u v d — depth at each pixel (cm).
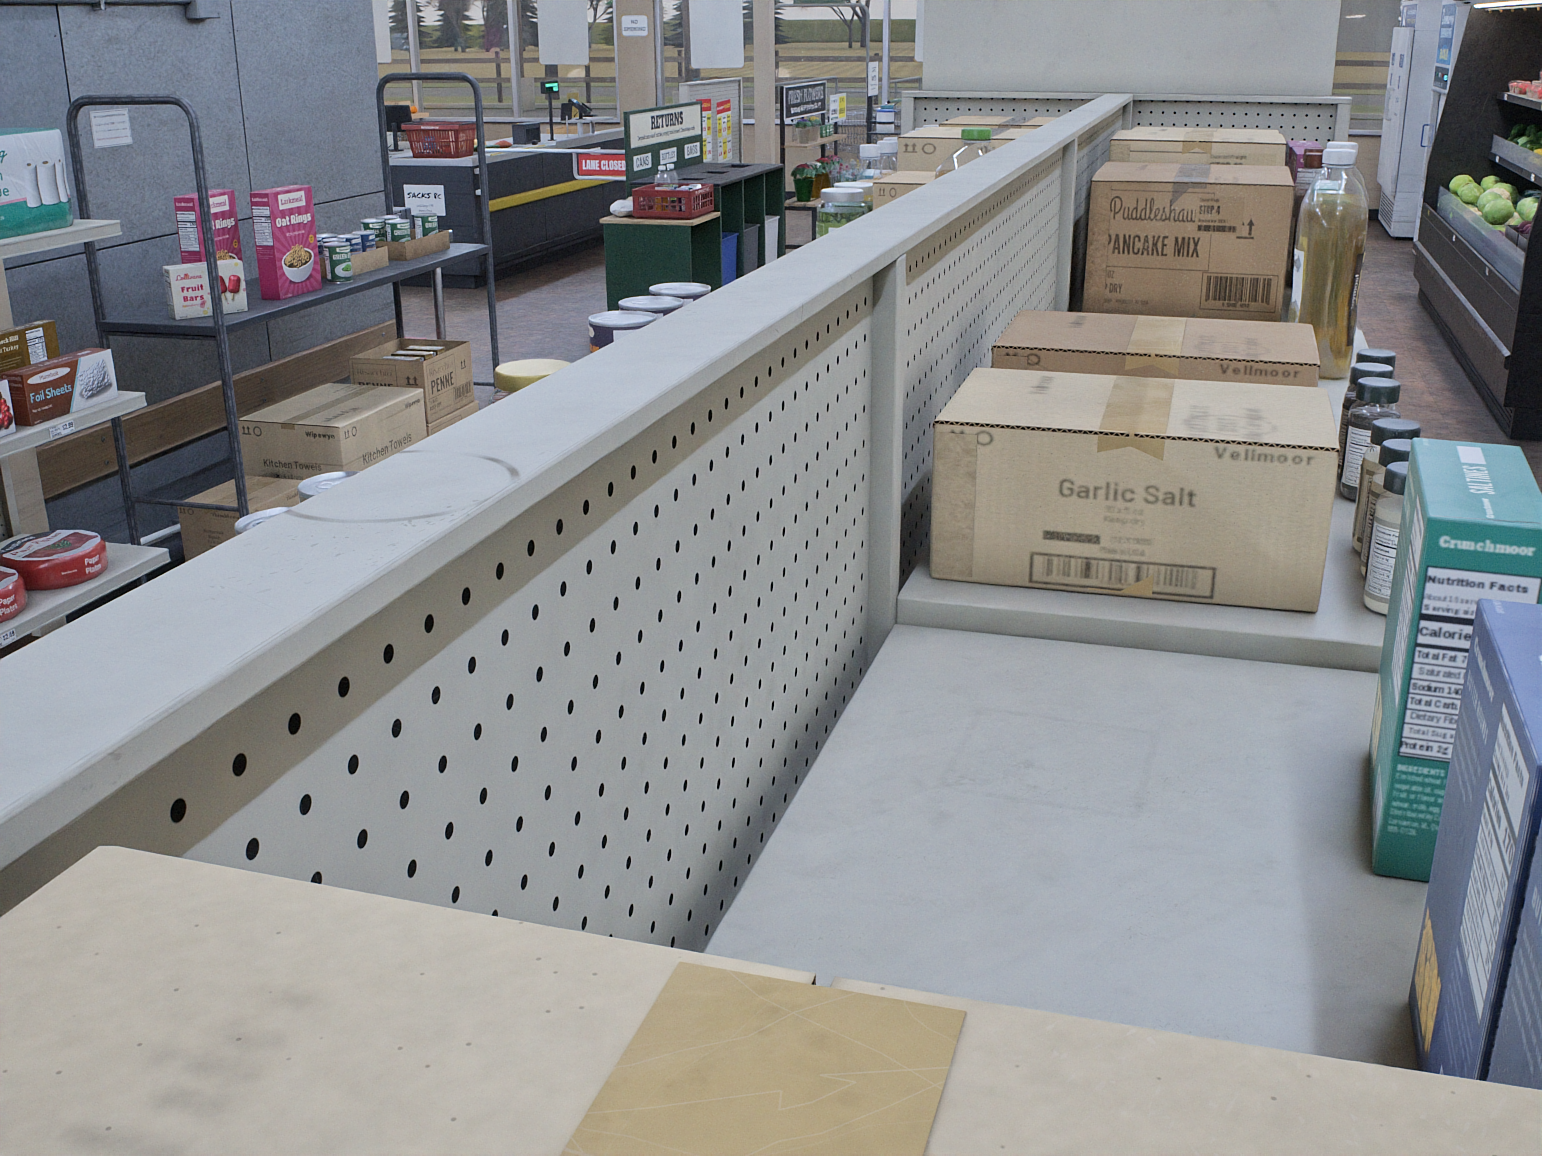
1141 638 109.1
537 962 24.7
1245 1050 22.4
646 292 719.9
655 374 64.2
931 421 131.4
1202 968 71.9
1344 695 101.0
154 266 440.9
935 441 113.1
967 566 115.6
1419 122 1197.7
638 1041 22.7
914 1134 20.7
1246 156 244.4
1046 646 109.4
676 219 708.3
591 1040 22.8
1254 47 317.5
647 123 761.2
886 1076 21.9
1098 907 77.0
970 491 113.5
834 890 78.8
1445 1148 20.3
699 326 74.3
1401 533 86.3
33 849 29.4
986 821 85.5
